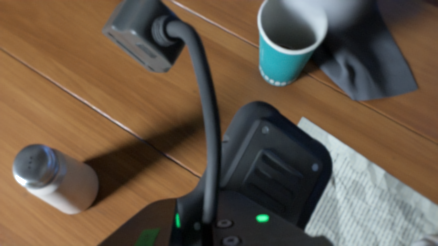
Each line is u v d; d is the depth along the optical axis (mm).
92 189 394
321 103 448
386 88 449
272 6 406
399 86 453
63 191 343
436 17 489
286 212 183
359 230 393
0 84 464
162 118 444
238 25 490
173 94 455
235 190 178
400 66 462
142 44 160
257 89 456
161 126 440
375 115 441
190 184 415
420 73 460
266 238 102
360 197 406
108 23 181
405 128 434
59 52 479
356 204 403
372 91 441
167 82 461
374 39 477
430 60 466
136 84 461
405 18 489
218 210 146
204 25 491
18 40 487
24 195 413
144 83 461
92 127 441
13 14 502
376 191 408
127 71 468
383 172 415
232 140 183
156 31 151
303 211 190
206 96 121
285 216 183
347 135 433
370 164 419
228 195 164
